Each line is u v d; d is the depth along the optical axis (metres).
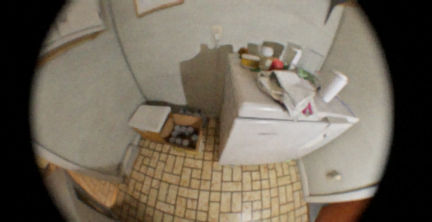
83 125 0.289
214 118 1.226
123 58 0.596
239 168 0.786
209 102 1.032
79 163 0.198
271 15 0.340
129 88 0.766
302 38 0.378
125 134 0.737
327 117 0.163
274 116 0.199
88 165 0.269
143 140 0.962
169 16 0.406
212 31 0.495
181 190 0.636
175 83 0.868
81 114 0.275
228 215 0.483
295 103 0.152
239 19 0.413
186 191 0.633
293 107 0.157
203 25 0.468
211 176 0.741
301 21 0.289
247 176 0.724
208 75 0.779
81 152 0.239
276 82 0.210
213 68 0.724
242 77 0.271
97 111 0.418
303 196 0.450
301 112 0.168
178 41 0.559
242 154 0.467
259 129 0.255
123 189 0.517
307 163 0.582
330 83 0.170
